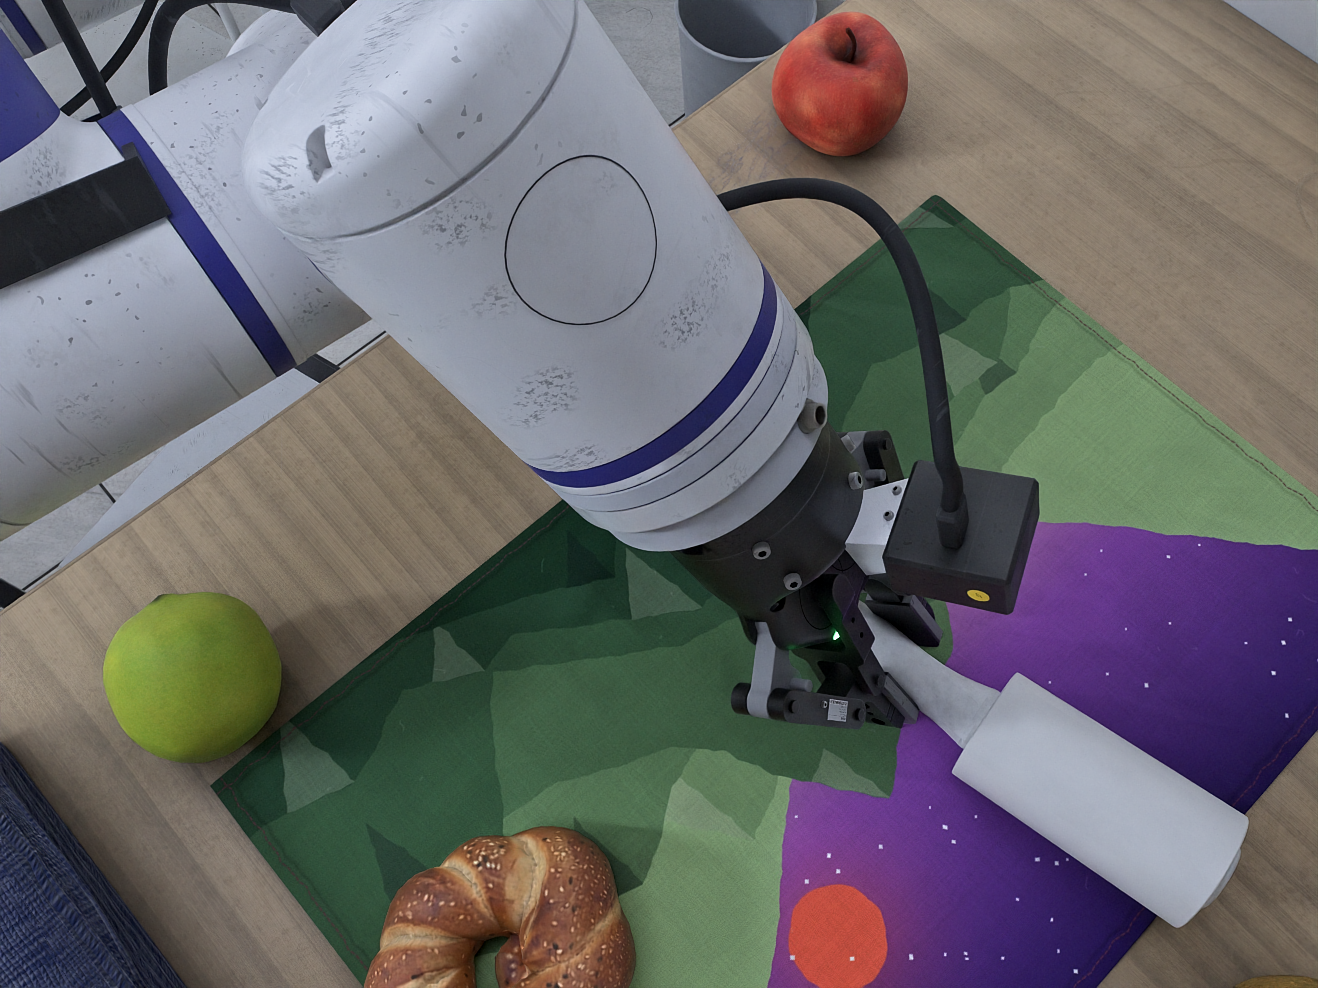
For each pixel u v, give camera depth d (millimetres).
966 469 373
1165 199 615
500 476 546
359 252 269
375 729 497
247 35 409
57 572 525
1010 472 549
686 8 1575
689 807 485
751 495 342
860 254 599
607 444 315
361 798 485
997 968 461
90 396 344
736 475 332
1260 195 616
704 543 370
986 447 554
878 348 576
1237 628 518
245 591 522
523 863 449
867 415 560
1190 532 537
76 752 493
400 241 264
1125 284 593
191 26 864
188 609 455
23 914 418
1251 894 474
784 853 477
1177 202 614
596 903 439
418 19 262
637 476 325
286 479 545
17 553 1478
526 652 511
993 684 507
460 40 246
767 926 466
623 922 446
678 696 504
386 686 504
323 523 536
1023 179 619
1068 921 468
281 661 509
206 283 348
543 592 522
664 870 474
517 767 491
